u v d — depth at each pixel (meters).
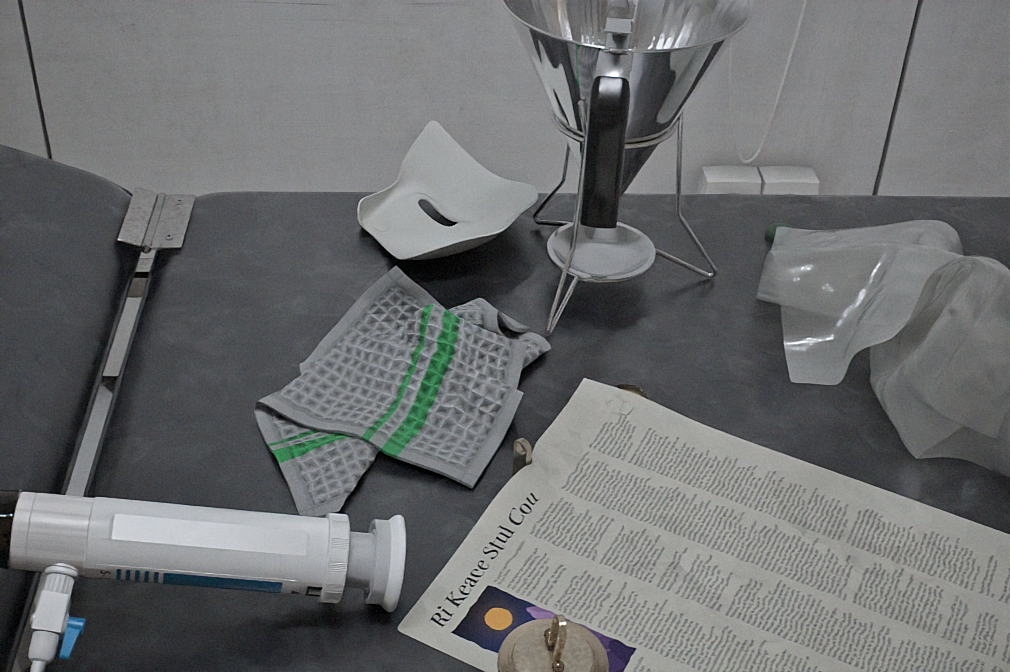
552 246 1.020
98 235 1.046
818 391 0.929
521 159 1.809
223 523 0.712
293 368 0.933
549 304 1.004
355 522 0.811
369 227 1.069
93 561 0.693
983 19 1.710
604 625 0.751
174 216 1.092
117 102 1.727
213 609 0.754
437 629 0.744
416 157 1.124
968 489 0.853
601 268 1.017
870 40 1.722
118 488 0.838
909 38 1.740
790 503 0.836
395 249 1.047
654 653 0.736
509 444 0.873
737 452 0.873
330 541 0.719
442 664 0.725
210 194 1.129
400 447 0.854
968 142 1.824
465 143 1.790
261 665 0.722
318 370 0.901
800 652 0.740
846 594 0.775
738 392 0.925
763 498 0.839
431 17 1.675
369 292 0.957
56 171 1.089
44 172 1.079
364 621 0.748
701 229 1.102
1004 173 1.858
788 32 1.710
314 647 0.732
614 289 1.024
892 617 0.762
